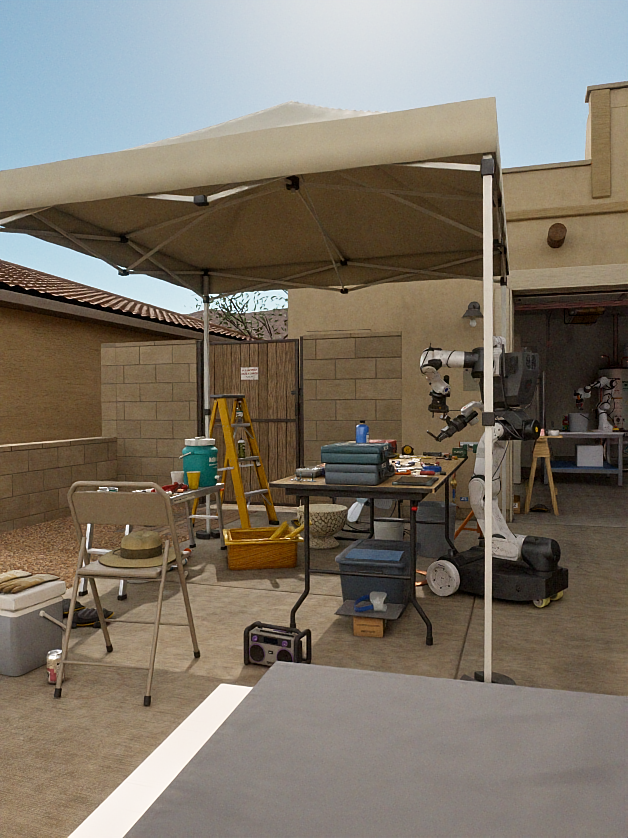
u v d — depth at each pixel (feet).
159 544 8.935
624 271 18.499
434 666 8.885
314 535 16.408
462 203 12.647
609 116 18.453
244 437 22.426
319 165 8.428
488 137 7.765
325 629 10.398
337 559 11.038
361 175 13.815
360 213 14.680
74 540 17.315
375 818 1.154
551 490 20.807
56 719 7.412
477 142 7.800
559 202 19.009
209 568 14.345
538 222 19.202
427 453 14.676
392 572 10.751
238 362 22.433
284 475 22.006
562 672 8.628
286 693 1.667
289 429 21.914
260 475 19.722
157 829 1.126
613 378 35.410
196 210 14.093
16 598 8.525
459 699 1.624
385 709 1.575
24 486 19.349
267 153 8.631
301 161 8.491
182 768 1.338
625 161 18.437
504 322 15.219
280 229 15.541
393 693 1.662
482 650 9.444
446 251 15.696
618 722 1.493
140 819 1.154
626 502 23.302
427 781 1.268
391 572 10.756
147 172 9.198
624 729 1.460
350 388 21.079
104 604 11.759
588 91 18.657
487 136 7.768
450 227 14.801
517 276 19.402
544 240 19.162
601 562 14.577
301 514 16.240
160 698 7.956
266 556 14.275
